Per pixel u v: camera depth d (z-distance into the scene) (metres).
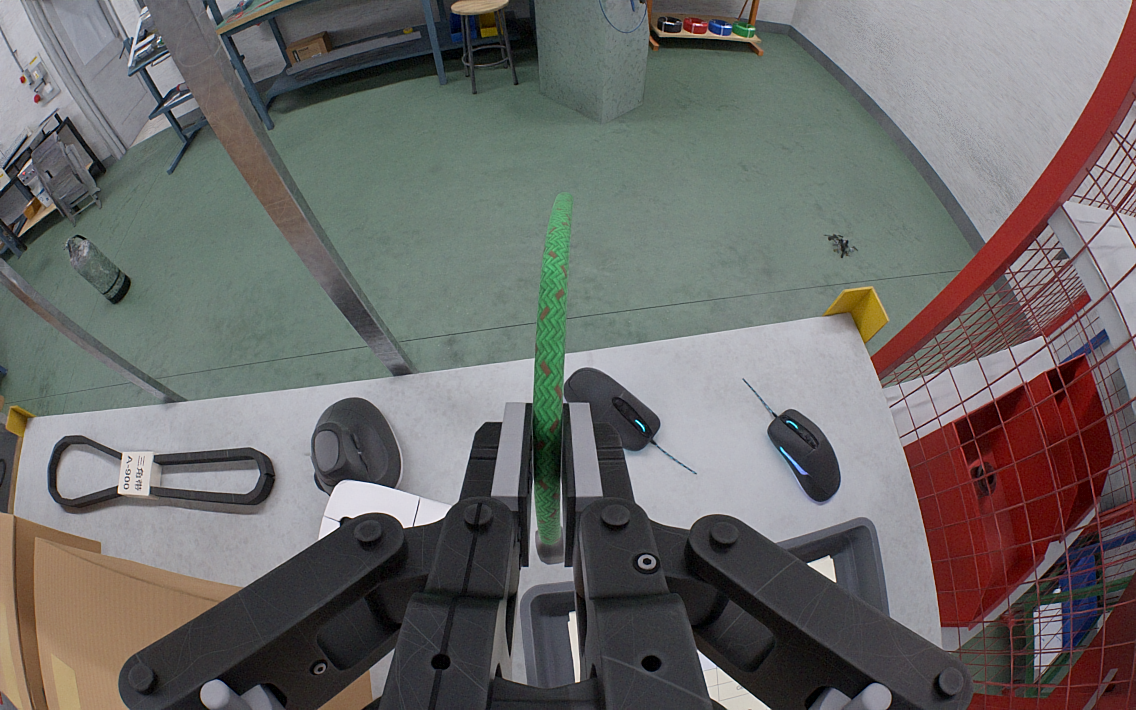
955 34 1.209
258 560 0.293
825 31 2.240
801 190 1.744
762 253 1.570
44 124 1.632
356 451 0.284
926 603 0.241
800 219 1.656
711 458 0.326
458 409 0.357
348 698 0.212
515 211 1.715
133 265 1.790
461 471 0.332
